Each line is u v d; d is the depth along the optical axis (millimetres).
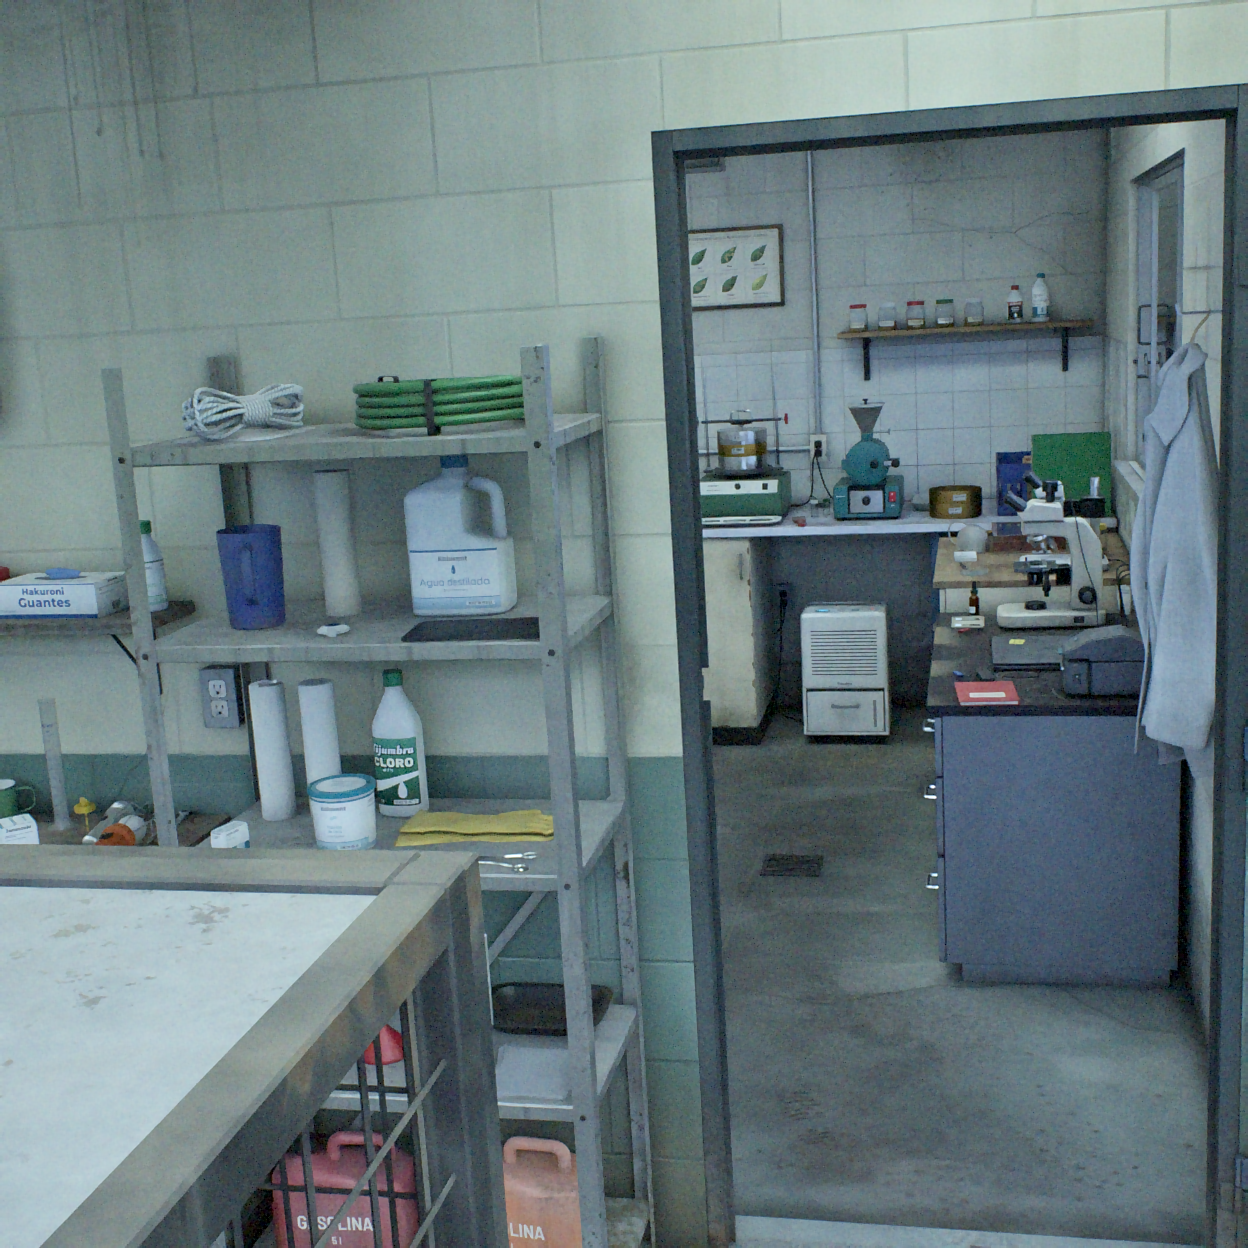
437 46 2724
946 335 6648
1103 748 4038
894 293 6656
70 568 3077
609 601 2805
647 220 2712
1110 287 6267
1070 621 4882
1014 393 6635
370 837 2737
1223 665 2712
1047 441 6032
